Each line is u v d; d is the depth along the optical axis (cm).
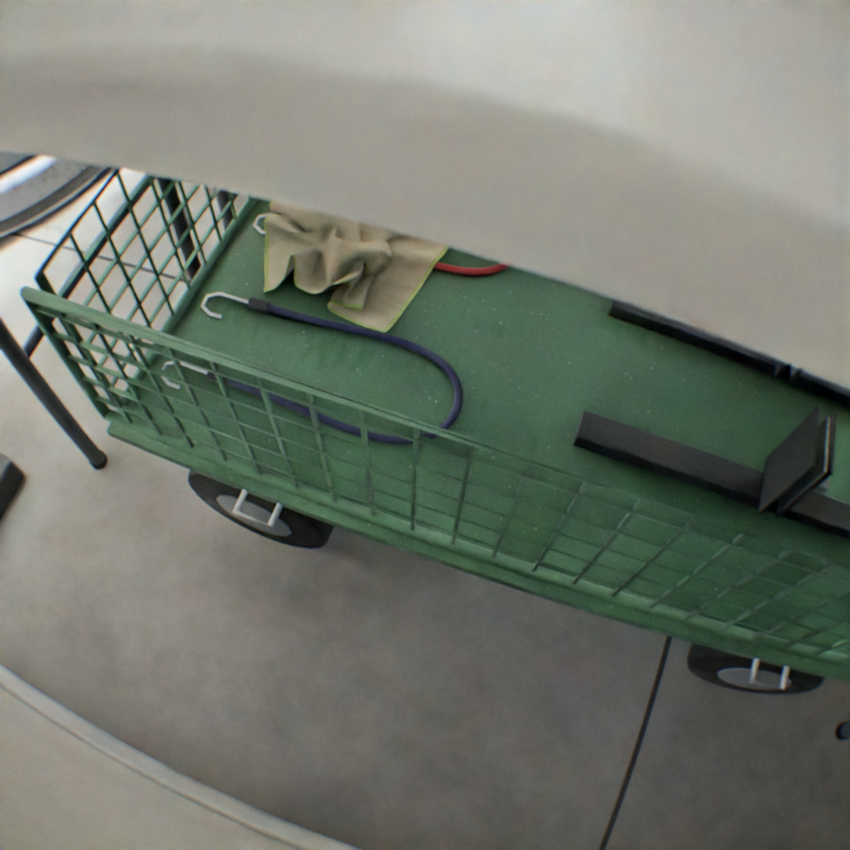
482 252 13.8
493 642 79.0
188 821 48.3
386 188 13.0
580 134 10.8
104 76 12.2
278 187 13.9
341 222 74.4
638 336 73.1
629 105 11.1
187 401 52.4
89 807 36.7
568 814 69.8
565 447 66.9
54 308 45.5
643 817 69.5
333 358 70.3
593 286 13.5
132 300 98.6
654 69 11.7
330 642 78.3
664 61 11.9
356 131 11.9
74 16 12.7
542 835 68.6
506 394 69.2
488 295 74.5
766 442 68.0
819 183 10.6
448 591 81.6
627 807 70.1
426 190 12.7
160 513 84.2
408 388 69.1
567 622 80.3
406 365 70.2
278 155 13.0
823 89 12.3
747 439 68.1
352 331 71.1
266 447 54.8
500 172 11.7
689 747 73.3
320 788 70.4
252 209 79.2
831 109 11.9
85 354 51.8
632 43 12.2
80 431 78.7
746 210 10.5
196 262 79.2
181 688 74.6
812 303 11.4
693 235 11.3
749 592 47.2
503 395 69.2
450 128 11.3
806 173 10.7
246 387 67.5
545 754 73.1
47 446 87.4
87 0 13.1
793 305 11.6
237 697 74.6
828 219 10.3
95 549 81.4
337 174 13.0
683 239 11.5
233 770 70.6
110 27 12.3
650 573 61.6
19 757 38.5
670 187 10.7
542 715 75.2
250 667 76.4
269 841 54.8
